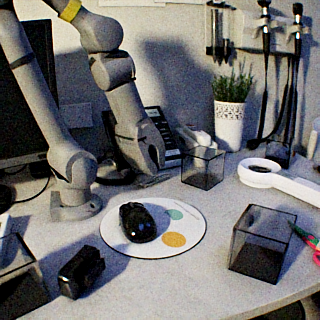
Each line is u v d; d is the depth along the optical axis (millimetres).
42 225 468
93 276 322
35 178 673
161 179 659
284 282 322
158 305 303
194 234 440
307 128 1021
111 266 373
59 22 692
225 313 285
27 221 478
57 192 539
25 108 522
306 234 402
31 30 498
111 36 441
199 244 419
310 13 836
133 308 299
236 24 780
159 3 731
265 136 986
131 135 539
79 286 311
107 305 302
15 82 502
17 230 448
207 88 868
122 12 723
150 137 552
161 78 825
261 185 597
